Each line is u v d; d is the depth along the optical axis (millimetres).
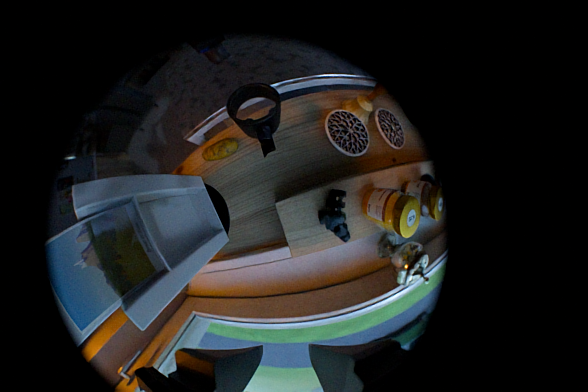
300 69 84
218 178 289
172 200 205
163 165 1178
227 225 326
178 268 151
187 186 209
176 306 470
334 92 107
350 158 175
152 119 929
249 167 257
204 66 112
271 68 100
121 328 205
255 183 268
